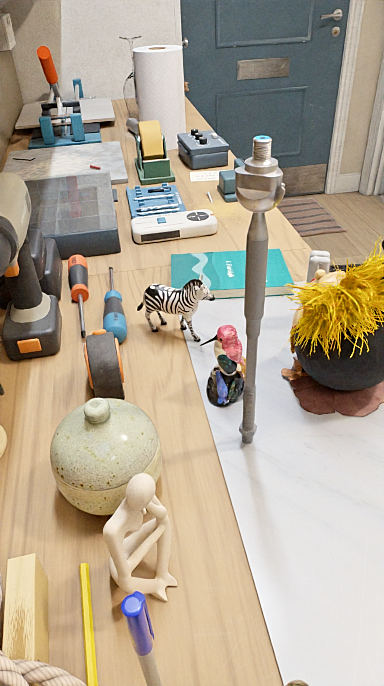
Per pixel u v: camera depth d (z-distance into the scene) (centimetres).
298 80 271.0
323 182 312.2
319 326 47.4
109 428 40.0
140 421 41.9
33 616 32.9
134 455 39.8
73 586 38.7
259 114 278.6
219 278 71.8
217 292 69.8
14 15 160.0
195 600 37.5
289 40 257.2
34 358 61.6
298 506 43.4
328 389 54.8
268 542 40.8
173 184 107.8
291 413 52.3
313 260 58.1
